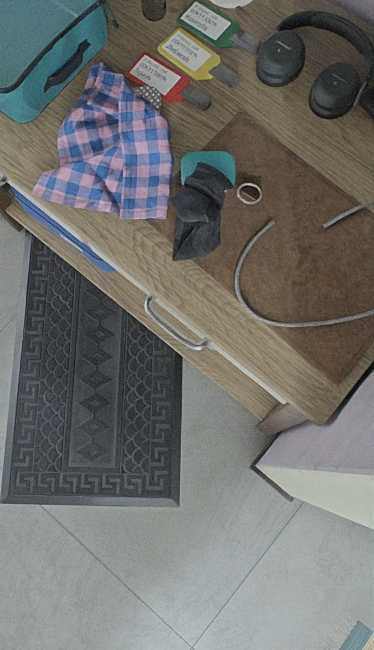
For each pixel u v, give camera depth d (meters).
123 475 1.407
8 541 1.385
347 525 1.367
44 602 1.348
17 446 1.434
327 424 0.756
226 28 0.874
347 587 1.333
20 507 1.403
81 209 0.810
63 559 1.370
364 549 1.353
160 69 0.860
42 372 1.479
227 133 0.828
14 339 1.511
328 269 0.771
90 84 0.854
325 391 0.734
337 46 0.864
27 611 1.344
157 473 1.408
